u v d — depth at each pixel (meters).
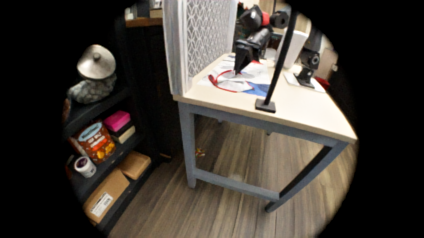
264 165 1.084
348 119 1.783
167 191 0.876
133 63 0.545
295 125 0.361
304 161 1.132
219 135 1.324
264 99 0.411
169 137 0.839
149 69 0.545
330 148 0.385
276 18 0.402
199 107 0.438
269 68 0.752
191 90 0.453
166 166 1.023
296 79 0.611
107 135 0.576
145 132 0.763
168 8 0.266
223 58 0.850
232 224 0.748
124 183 0.750
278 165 1.090
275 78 0.329
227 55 0.935
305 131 0.372
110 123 0.597
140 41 0.473
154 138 0.865
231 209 0.815
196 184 0.929
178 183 0.926
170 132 0.834
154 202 0.813
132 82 0.575
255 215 0.790
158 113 0.704
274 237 0.692
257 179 0.984
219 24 0.680
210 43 0.631
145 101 0.680
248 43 0.434
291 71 0.760
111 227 0.648
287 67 0.773
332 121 0.370
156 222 0.726
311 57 0.503
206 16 0.496
